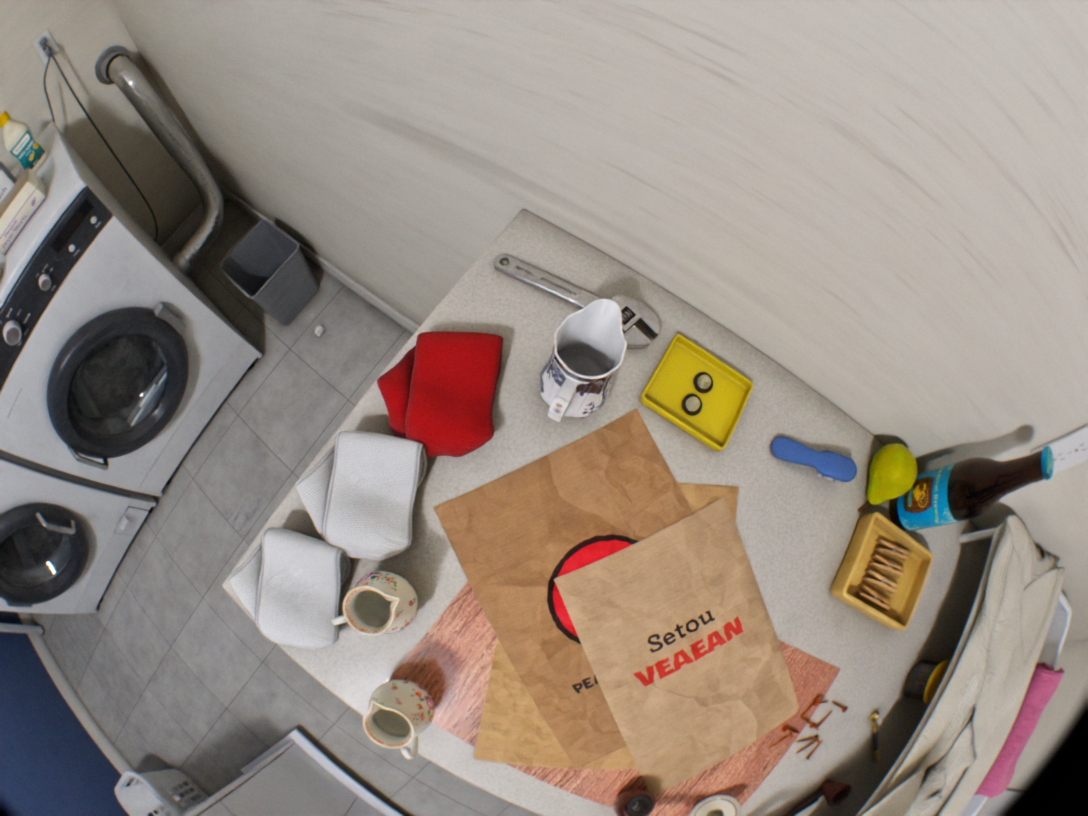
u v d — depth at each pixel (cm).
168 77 101.3
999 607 20.0
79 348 71.2
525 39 35.2
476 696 35.1
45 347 64.2
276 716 96.3
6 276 49.5
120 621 103.1
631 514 42.4
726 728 31.3
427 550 41.6
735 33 23.5
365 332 150.6
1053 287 14.3
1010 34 7.5
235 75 74.3
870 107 20.4
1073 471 16.5
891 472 36.8
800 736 29.1
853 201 27.1
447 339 46.0
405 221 84.5
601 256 54.7
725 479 43.5
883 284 30.0
